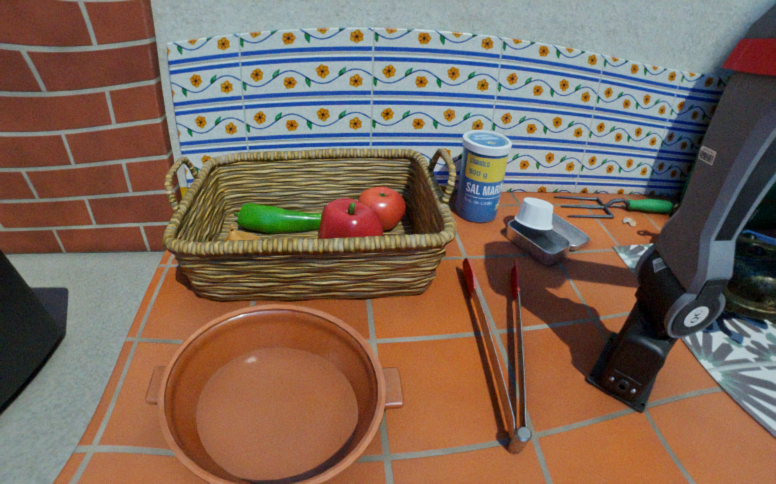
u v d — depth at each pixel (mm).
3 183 574
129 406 331
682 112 656
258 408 345
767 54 208
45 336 462
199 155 623
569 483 290
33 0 436
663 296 313
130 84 517
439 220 484
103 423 311
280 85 577
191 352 353
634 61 601
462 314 472
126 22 464
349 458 270
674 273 306
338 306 476
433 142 659
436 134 651
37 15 445
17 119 517
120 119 546
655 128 674
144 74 513
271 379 375
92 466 279
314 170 615
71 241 660
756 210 635
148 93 531
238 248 403
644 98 635
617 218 675
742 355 400
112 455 288
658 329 325
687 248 287
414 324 457
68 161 569
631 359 336
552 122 655
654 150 703
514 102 629
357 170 624
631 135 680
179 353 339
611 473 294
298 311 400
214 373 372
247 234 502
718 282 270
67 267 640
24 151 547
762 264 407
